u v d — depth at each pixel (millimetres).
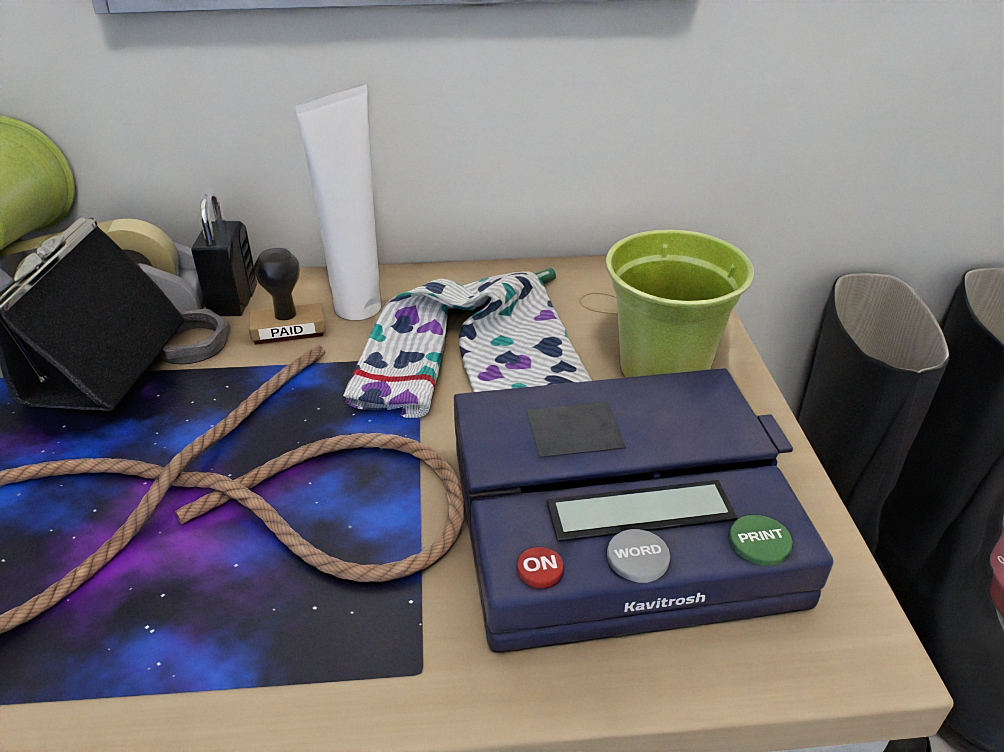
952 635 793
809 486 490
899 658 397
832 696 381
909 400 672
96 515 470
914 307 728
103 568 439
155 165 638
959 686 772
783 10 607
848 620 414
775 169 684
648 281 579
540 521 415
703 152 670
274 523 451
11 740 362
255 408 543
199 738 364
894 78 645
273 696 381
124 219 612
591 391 489
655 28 607
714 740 377
